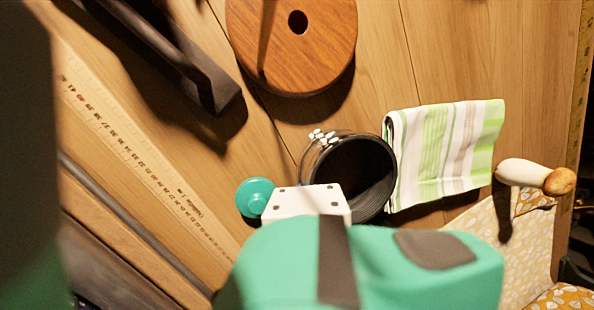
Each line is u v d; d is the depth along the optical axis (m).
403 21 0.232
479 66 0.278
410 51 0.245
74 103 0.172
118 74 0.179
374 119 0.260
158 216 0.224
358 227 0.085
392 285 0.058
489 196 0.370
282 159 0.243
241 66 0.202
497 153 0.342
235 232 0.256
